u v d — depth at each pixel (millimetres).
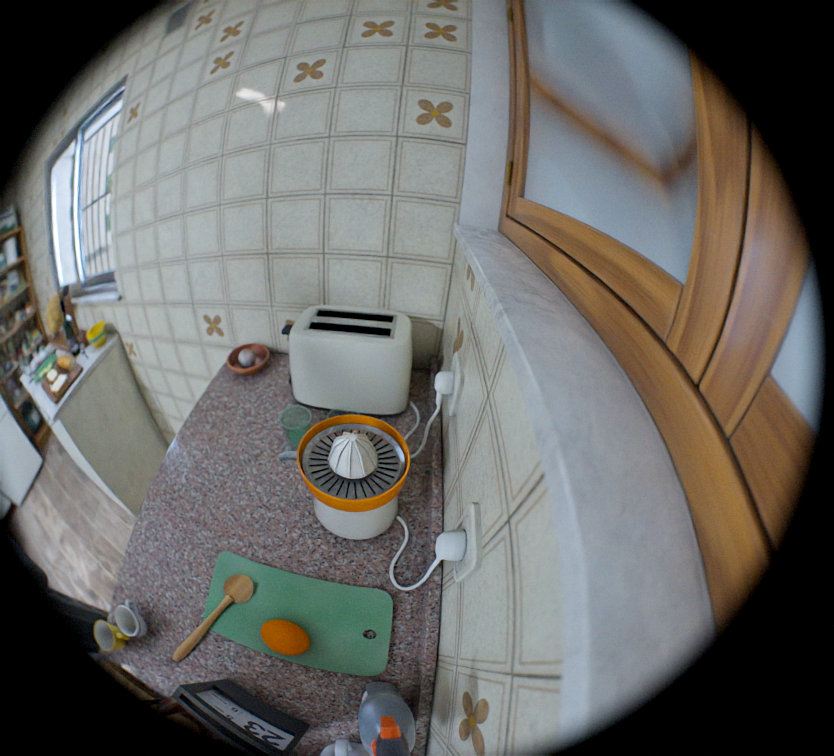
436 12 263
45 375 511
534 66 280
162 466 482
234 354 812
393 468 423
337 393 663
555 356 212
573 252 305
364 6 252
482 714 62
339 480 397
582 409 164
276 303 784
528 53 274
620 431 147
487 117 476
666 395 140
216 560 352
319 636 272
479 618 180
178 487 455
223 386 730
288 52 353
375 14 278
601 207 246
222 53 298
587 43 103
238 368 786
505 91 420
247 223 656
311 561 403
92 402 692
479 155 539
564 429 150
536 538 150
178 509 412
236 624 247
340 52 373
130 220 606
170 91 337
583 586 73
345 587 363
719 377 85
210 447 564
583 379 190
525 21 198
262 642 232
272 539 424
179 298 785
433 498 483
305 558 405
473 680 114
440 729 79
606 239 229
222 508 450
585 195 277
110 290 798
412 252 689
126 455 907
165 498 420
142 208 590
